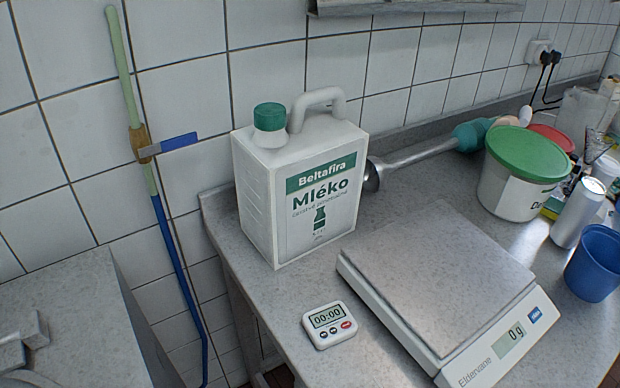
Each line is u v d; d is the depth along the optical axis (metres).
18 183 0.478
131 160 0.580
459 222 0.670
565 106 1.307
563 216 0.689
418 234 0.642
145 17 0.462
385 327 0.572
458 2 0.727
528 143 0.757
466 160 0.946
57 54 0.418
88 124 0.502
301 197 0.574
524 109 1.132
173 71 0.536
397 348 0.544
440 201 0.713
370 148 0.890
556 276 0.658
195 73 0.559
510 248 0.712
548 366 0.514
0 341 0.364
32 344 0.381
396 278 0.568
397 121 0.914
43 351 0.390
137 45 0.480
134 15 0.451
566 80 1.383
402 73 0.822
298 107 0.542
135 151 0.530
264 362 1.193
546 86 1.164
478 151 0.985
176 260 0.707
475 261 0.599
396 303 0.533
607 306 0.600
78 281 0.479
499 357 0.492
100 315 0.442
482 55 0.954
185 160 0.643
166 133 0.591
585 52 1.374
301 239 0.637
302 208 0.590
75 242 0.597
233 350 1.121
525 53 1.080
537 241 0.730
